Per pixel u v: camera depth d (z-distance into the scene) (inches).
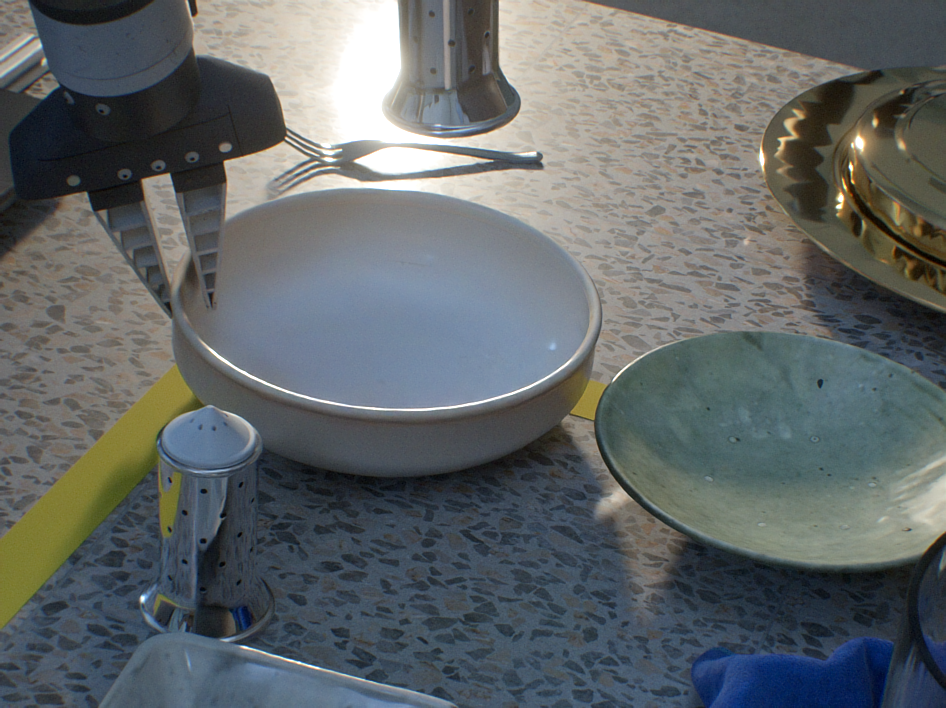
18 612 35.86
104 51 34.74
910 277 45.12
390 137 50.47
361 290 44.11
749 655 33.46
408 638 36.26
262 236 43.27
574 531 39.02
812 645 37.01
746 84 54.47
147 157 37.51
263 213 42.99
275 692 33.85
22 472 38.96
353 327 43.23
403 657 35.86
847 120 50.91
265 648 35.73
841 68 55.79
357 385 41.60
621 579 38.02
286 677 33.88
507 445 38.87
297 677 33.86
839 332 45.27
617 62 54.81
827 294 46.48
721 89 54.10
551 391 39.01
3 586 36.35
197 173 38.42
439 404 41.33
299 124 50.62
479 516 39.13
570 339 42.27
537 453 40.84
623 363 43.58
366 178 48.79
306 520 38.59
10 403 40.64
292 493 39.19
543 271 43.16
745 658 33.41
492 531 38.81
